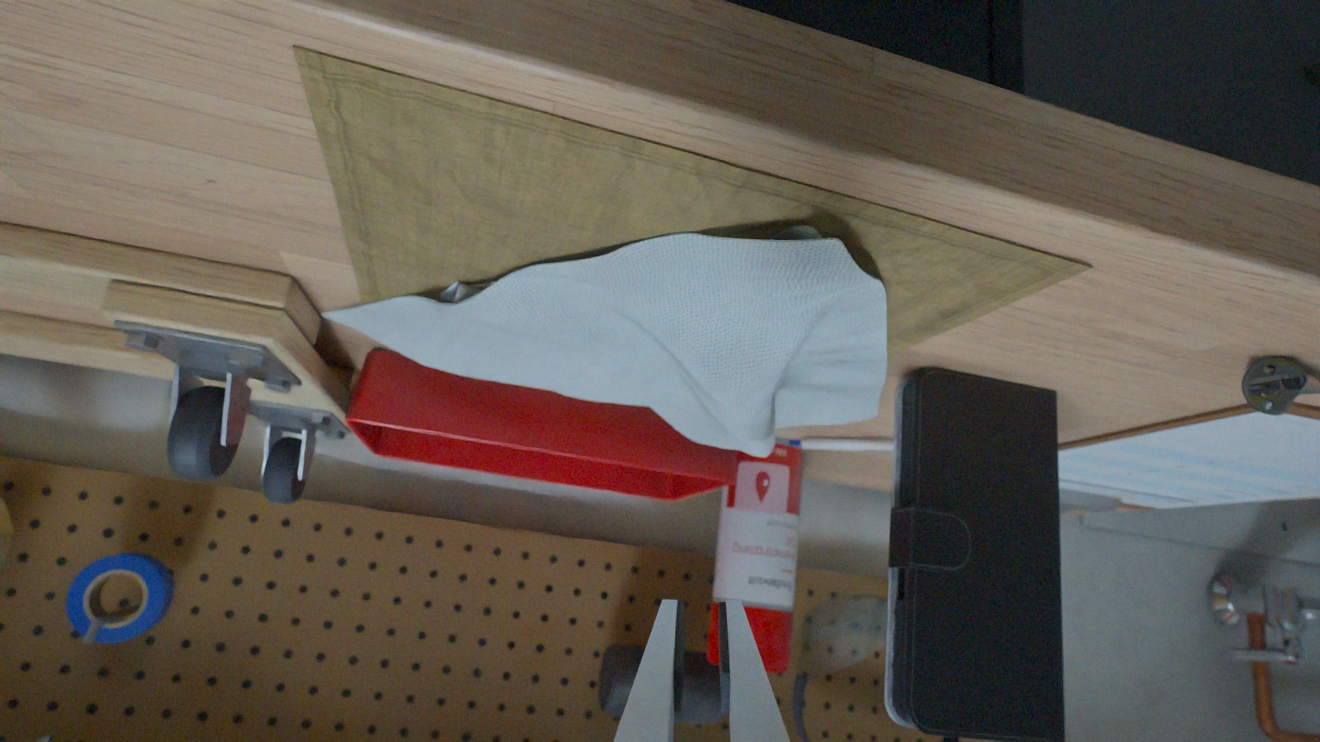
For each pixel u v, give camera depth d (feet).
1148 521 2.912
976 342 1.145
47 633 1.873
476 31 0.639
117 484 1.987
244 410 1.350
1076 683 2.677
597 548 2.279
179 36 0.663
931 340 1.161
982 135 0.762
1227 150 1.001
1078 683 2.679
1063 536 2.807
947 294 0.979
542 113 0.705
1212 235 0.816
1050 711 1.172
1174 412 1.361
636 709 0.520
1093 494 2.139
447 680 2.085
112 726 1.863
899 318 1.078
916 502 1.205
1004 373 1.267
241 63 0.690
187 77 0.722
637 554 2.306
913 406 1.270
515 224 0.936
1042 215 0.775
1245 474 1.699
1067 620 2.728
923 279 0.945
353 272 1.181
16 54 0.722
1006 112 0.778
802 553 2.521
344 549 2.095
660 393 1.360
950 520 1.204
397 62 0.662
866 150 0.719
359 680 2.028
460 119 0.730
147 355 1.719
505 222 0.934
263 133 0.806
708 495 2.483
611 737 2.163
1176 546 2.933
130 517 1.977
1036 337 1.096
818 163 0.736
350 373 1.805
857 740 2.349
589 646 2.206
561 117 0.710
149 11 0.636
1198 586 2.916
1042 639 1.198
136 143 0.862
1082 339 1.082
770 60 0.714
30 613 1.874
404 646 2.077
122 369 1.868
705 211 0.844
